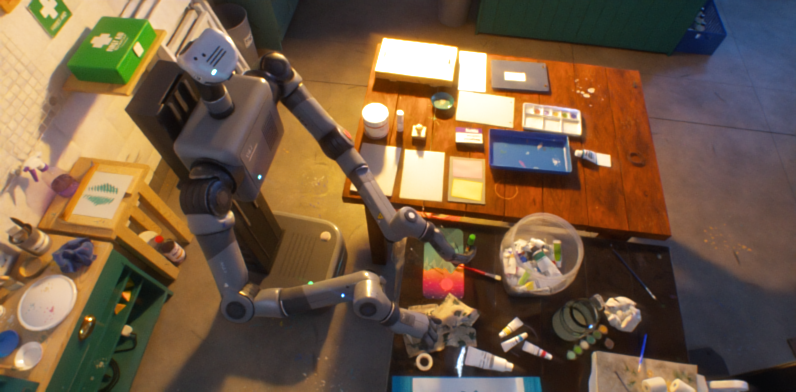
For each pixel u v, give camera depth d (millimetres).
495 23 3011
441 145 1643
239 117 1106
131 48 1688
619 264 1440
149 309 2036
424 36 3108
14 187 1541
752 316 2110
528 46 3068
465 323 1320
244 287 1130
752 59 3045
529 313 1356
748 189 2486
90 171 1740
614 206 1518
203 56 918
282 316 1123
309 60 2975
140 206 2283
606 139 1666
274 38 2931
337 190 2455
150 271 2201
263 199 1758
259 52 3012
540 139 1657
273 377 1956
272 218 1890
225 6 2675
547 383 1253
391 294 2157
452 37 3105
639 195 1541
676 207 2421
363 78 2893
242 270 1111
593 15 2849
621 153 1634
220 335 2046
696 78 2936
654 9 2746
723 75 2956
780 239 2325
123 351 1937
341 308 2119
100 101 1913
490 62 1870
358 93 2825
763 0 3402
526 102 1757
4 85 1458
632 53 3049
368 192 1331
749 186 2497
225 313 1108
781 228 2359
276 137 1301
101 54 1661
